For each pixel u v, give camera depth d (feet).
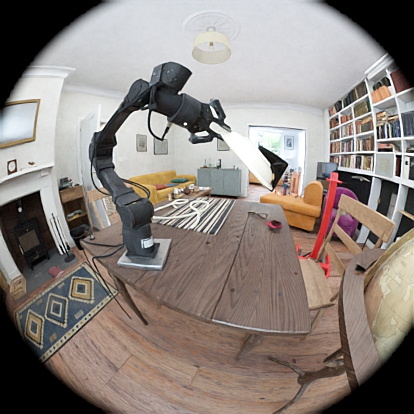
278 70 4.565
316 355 1.119
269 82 6.061
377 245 0.800
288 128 9.981
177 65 0.515
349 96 3.730
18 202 1.660
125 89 5.819
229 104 10.443
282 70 4.466
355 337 0.190
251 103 9.802
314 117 8.434
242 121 10.894
